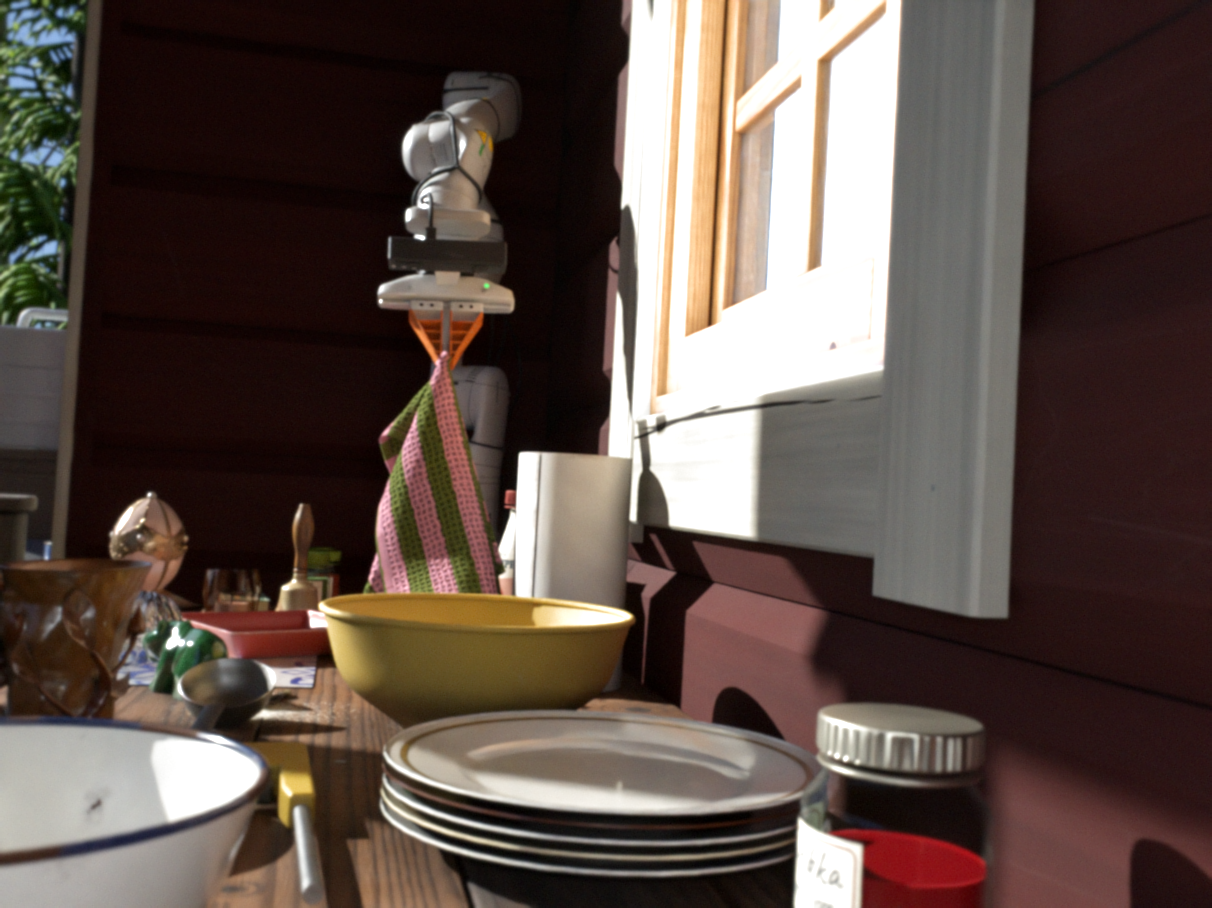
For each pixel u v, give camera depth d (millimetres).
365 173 1889
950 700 629
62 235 6349
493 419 1670
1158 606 472
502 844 552
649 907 558
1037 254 605
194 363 1825
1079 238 569
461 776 628
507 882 582
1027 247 609
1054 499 542
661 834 599
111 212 1804
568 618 1041
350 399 1873
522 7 1947
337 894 553
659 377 1257
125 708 958
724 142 1209
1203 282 463
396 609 1032
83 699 826
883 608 741
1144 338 487
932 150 638
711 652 1025
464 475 1230
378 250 1888
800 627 862
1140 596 480
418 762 636
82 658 827
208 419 1827
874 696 712
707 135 1215
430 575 1192
